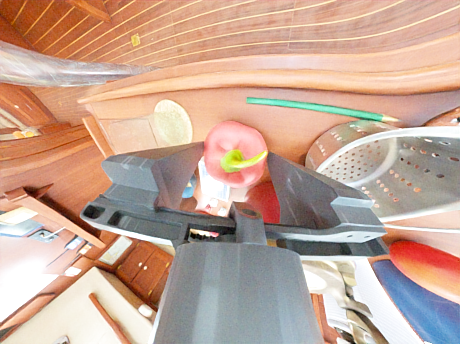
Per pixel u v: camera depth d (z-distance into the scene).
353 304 0.097
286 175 0.090
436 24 0.365
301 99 0.118
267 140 0.160
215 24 0.582
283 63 0.118
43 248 0.676
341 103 0.105
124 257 1.299
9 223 0.501
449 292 0.121
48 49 1.193
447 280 0.120
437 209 0.076
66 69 0.277
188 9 0.575
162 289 1.200
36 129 1.885
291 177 0.084
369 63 0.090
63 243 0.763
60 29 0.966
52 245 0.711
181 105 0.179
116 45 0.854
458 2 0.349
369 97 0.093
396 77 0.065
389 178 0.108
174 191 0.078
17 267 0.615
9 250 0.584
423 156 0.081
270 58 0.120
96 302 0.732
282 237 0.052
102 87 0.246
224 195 0.238
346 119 0.111
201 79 0.119
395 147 0.101
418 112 0.085
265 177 0.197
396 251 0.148
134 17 0.686
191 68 0.157
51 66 0.256
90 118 0.300
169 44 0.726
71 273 0.817
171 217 0.059
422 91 0.066
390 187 0.104
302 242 0.061
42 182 0.634
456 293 0.119
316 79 0.085
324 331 0.552
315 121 0.125
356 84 0.075
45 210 0.576
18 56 0.226
